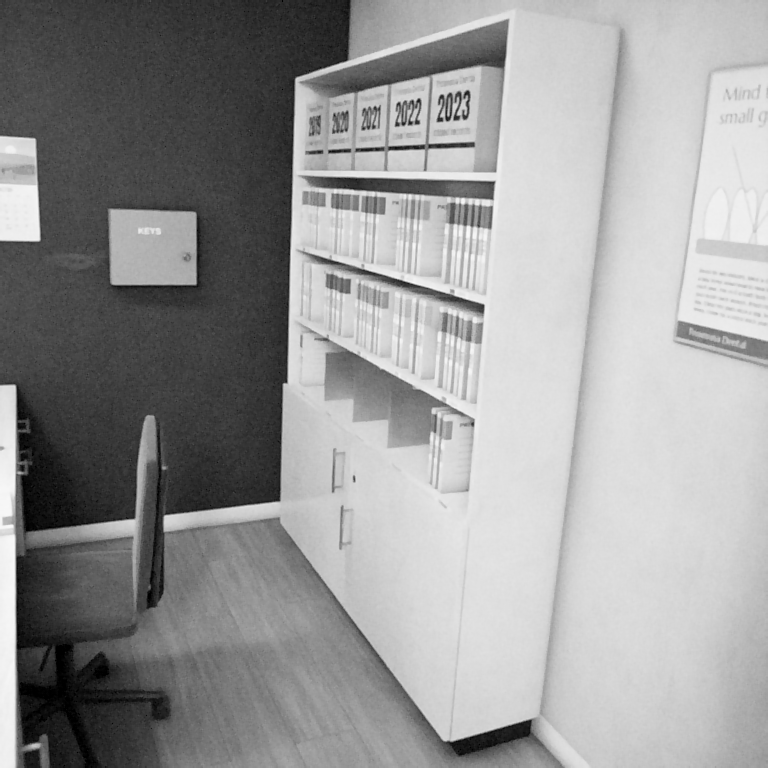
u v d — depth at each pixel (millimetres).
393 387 2912
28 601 2061
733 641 1660
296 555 3415
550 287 1963
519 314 1943
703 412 1704
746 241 1562
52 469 3291
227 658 2649
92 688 2451
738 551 1637
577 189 1925
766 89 1499
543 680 2302
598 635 2067
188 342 3402
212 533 3580
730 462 1644
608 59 1871
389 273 2433
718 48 1612
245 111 3264
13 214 2987
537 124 1832
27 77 2900
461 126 2022
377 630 2592
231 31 3162
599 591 2055
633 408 1903
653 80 1782
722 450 1662
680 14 1698
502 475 2046
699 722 1758
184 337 3390
